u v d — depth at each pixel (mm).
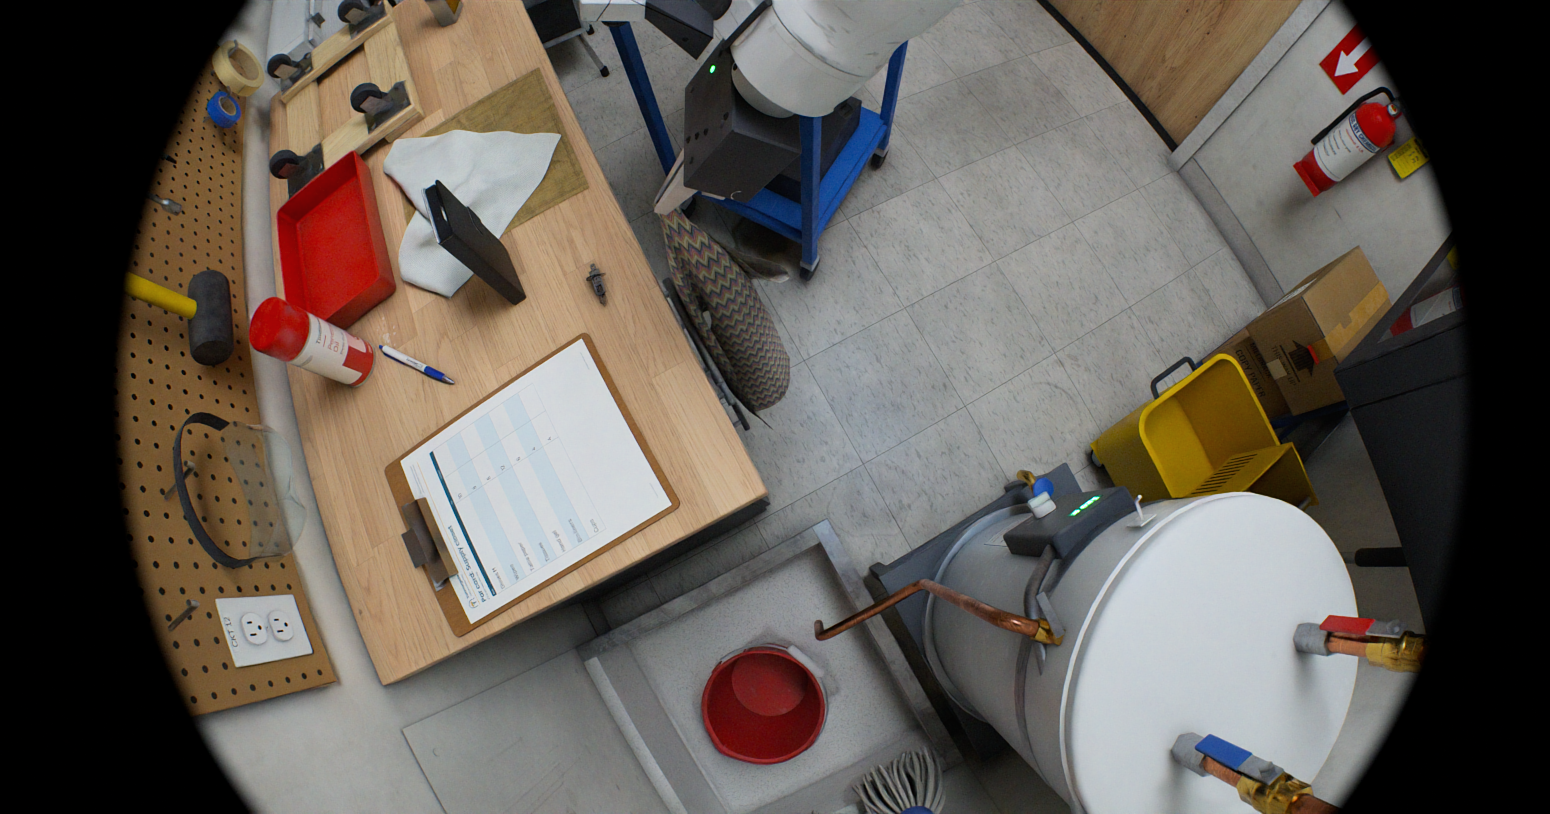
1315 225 1219
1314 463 1282
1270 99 1152
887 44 293
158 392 388
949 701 1045
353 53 783
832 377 1520
